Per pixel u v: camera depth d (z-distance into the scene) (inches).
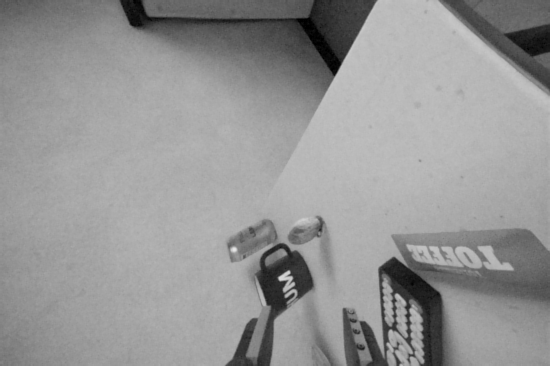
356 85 8.30
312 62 47.92
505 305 6.29
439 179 6.61
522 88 4.75
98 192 25.97
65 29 34.88
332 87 9.50
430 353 7.93
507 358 6.74
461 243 6.08
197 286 24.19
